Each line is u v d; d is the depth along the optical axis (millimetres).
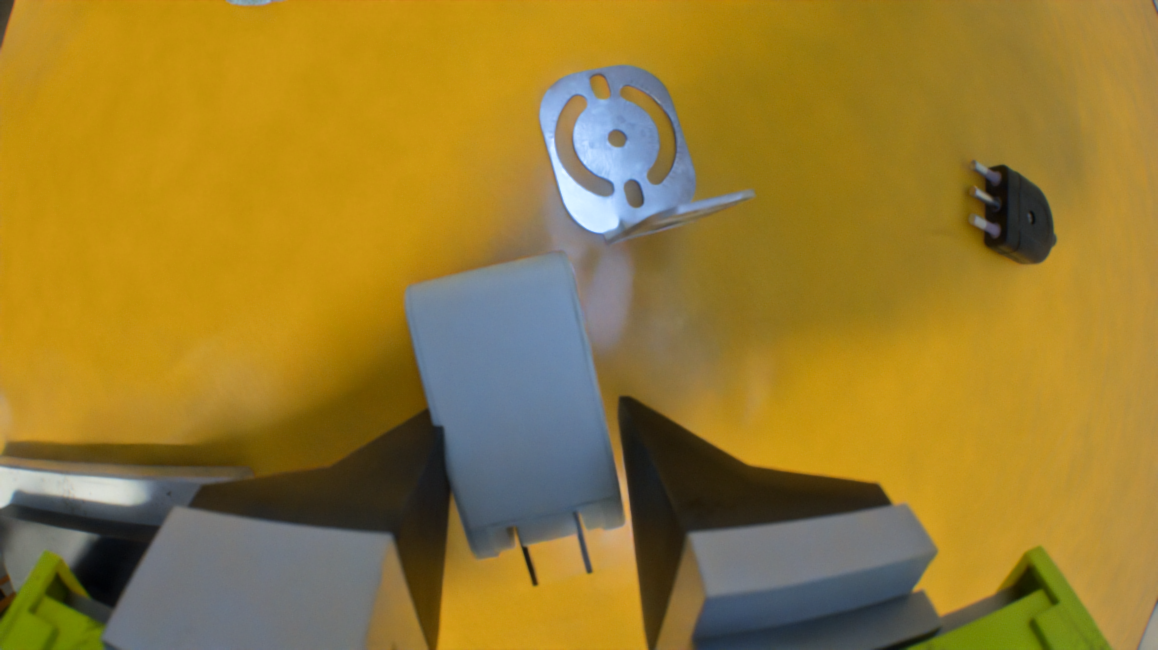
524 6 163
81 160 143
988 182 189
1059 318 205
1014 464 205
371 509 71
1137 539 252
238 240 156
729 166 176
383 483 79
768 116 176
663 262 175
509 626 176
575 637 179
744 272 178
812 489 77
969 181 191
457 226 166
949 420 195
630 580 180
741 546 64
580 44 167
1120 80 216
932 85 186
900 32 182
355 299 163
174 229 152
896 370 189
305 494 72
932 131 186
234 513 66
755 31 174
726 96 174
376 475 81
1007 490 206
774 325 181
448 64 162
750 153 176
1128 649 287
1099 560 237
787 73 176
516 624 176
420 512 81
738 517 72
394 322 165
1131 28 222
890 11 181
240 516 65
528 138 167
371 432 166
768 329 181
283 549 59
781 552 62
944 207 189
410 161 163
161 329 154
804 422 185
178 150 150
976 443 199
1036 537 215
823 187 181
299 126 157
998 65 192
